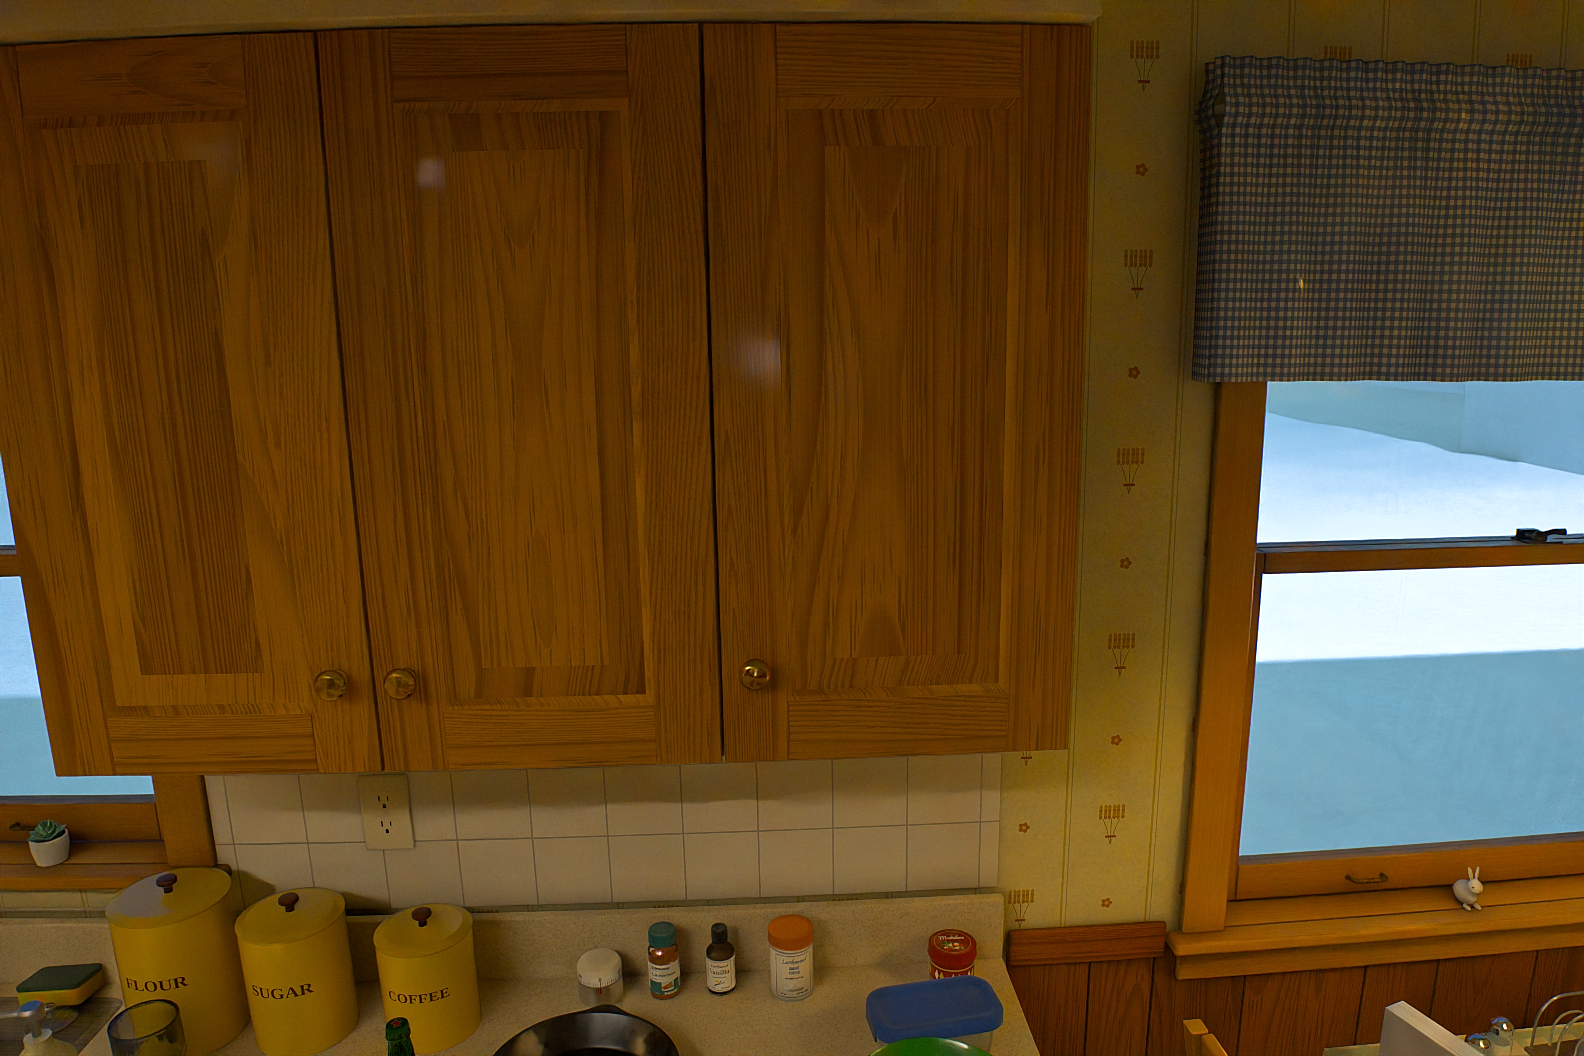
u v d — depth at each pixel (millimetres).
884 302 1034
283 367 1013
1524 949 1585
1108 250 1348
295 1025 1288
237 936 1280
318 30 961
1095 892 1533
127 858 1455
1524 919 1541
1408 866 1629
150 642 1062
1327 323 1322
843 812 1477
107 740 1079
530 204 997
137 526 1037
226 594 1056
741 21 979
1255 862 1618
